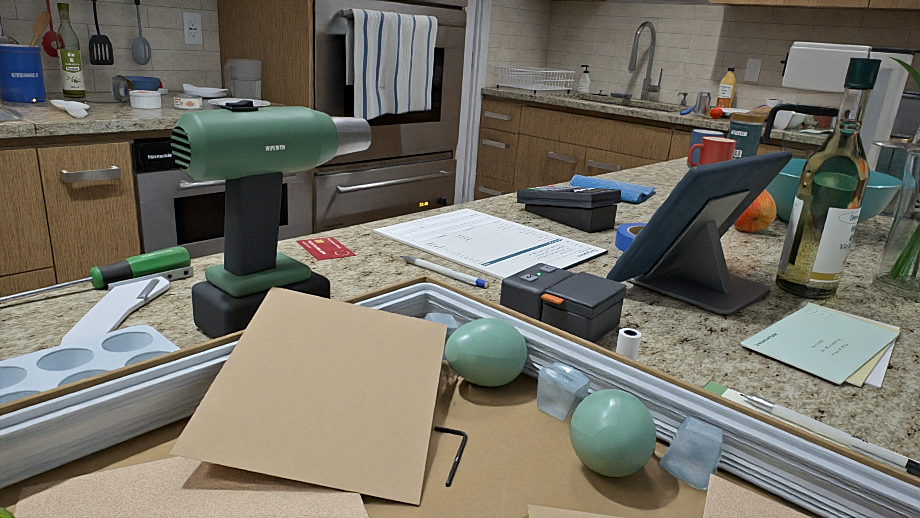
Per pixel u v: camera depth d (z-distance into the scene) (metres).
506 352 0.525
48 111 1.798
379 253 0.875
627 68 3.824
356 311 0.565
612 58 3.876
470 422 0.503
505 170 3.794
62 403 0.412
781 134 2.727
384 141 2.512
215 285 0.603
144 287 0.690
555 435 0.495
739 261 0.960
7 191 1.622
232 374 0.469
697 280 0.828
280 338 0.513
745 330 0.720
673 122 3.034
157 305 0.669
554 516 0.326
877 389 0.612
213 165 0.533
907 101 2.750
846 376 0.620
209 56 2.541
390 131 2.521
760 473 0.447
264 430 0.432
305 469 0.413
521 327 0.575
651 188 1.361
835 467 0.413
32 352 0.562
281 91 2.336
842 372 0.627
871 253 1.053
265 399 0.455
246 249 0.590
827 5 2.822
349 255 0.856
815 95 3.187
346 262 0.832
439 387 0.549
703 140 1.551
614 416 0.423
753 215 1.089
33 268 1.715
